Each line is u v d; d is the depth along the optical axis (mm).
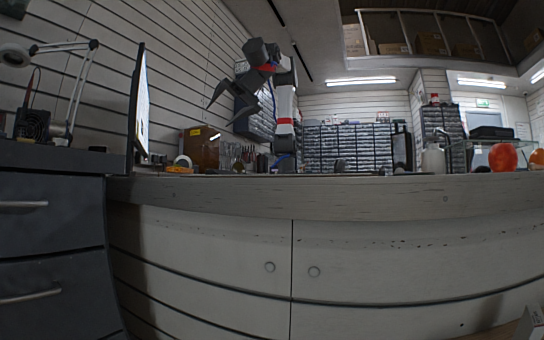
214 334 362
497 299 189
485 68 2192
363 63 2930
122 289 475
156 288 421
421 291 248
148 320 434
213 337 362
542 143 2014
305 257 314
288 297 328
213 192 334
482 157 2875
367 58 2908
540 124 2020
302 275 313
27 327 114
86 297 252
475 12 2562
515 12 1770
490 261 209
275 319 322
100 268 298
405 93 3471
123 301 476
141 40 947
